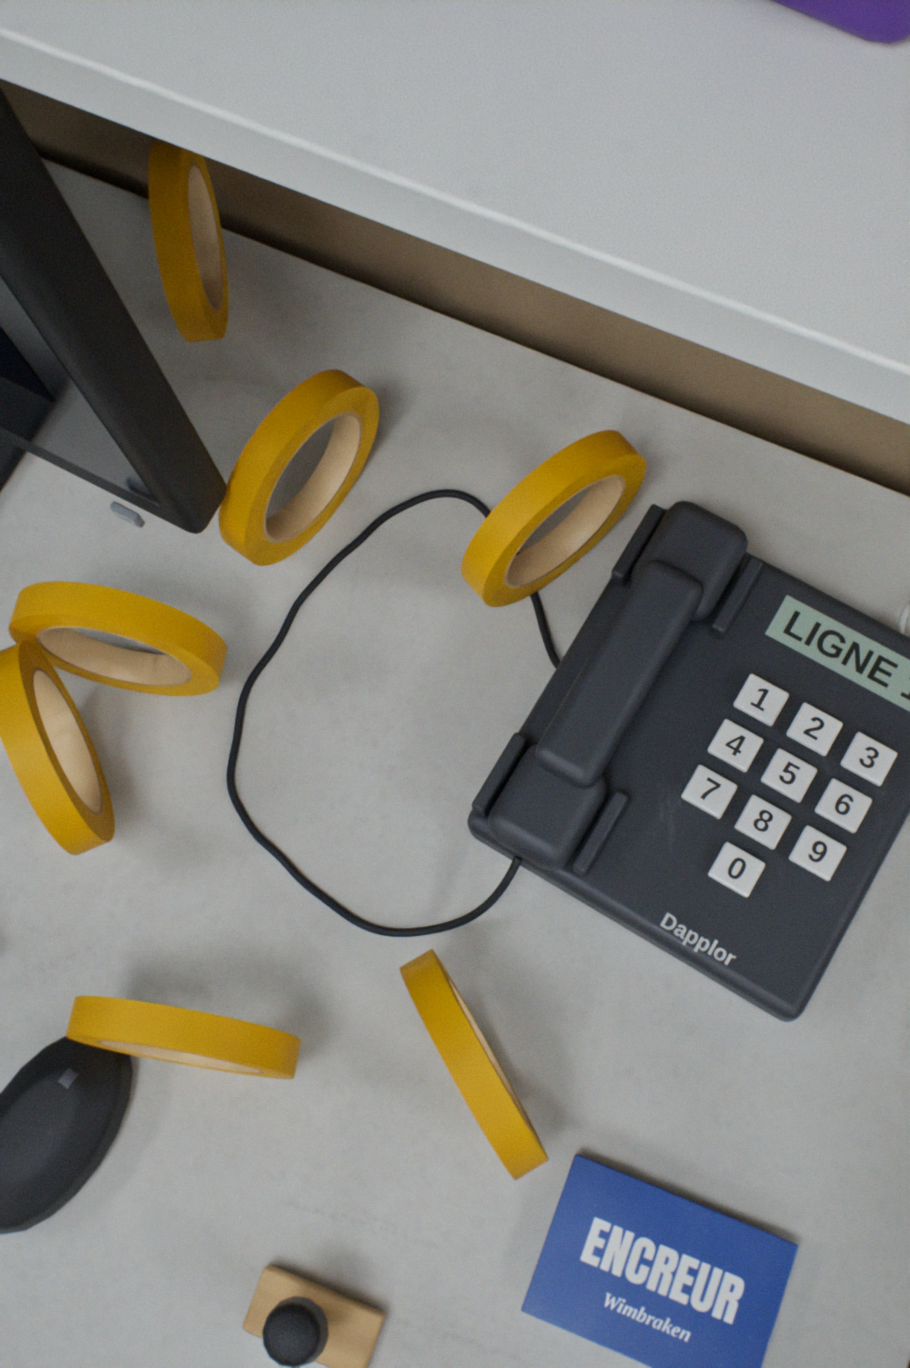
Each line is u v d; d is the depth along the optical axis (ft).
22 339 2.017
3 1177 2.495
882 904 2.618
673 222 0.944
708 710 2.637
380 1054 2.615
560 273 0.981
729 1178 2.514
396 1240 2.528
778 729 2.618
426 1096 2.589
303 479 2.929
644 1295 2.430
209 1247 2.549
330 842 2.726
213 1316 2.518
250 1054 2.338
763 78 0.968
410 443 2.933
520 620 2.814
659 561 2.591
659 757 2.621
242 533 2.632
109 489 2.562
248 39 1.008
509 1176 2.542
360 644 2.826
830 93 0.961
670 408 2.909
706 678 2.654
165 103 1.012
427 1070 2.601
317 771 2.765
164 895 2.723
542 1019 2.610
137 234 3.113
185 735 2.804
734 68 0.971
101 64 1.012
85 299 1.917
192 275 2.742
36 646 2.690
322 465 2.861
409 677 2.801
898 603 2.766
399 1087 2.597
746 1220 2.494
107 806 2.718
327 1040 2.629
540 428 2.920
